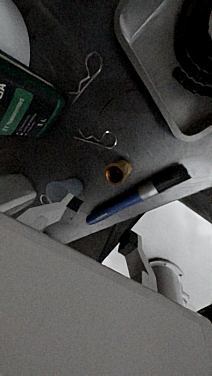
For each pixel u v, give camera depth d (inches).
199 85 7.01
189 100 7.70
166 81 7.71
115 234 27.00
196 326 2.92
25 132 9.12
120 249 4.33
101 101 9.14
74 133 10.39
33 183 13.19
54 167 11.91
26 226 2.40
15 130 8.39
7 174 13.78
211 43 6.41
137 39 7.47
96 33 8.02
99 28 7.91
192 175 9.05
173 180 8.32
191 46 6.63
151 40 7.32
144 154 9.46
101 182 11.10
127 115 8.97
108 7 7.50
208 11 6.11
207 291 14.38
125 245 4.19
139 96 8.44
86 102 9.42
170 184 8.48
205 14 6.17
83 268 2.41
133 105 8.69
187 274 14.39
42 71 9.57
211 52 6.55
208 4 6.06
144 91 8.28
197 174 8.94
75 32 8.29
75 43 8.48
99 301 2.19
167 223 13.15
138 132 9.12
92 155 10.56
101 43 8.11
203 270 13.71
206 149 8.36
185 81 7.16
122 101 8.79
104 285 2.41
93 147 10.33
